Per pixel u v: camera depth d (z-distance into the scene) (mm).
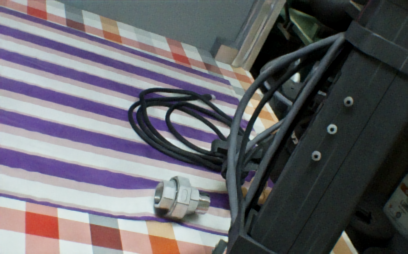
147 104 939
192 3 1211
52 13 1094
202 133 952
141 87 996
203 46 1265
